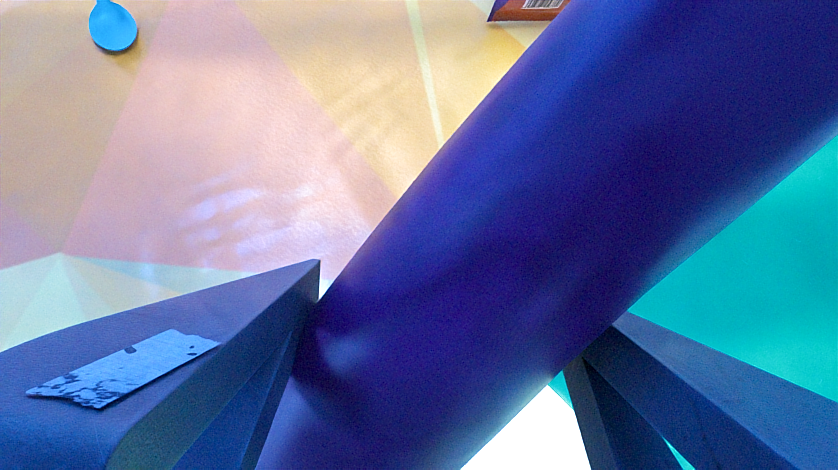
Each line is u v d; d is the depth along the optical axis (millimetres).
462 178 85
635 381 91
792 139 67
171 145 434
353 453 109
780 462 61
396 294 94
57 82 440
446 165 89
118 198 413
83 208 407
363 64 485
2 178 407
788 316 451
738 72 63
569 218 77
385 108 472
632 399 92
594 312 88
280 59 475
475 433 107
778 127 66
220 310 84
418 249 91
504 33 518
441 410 100
